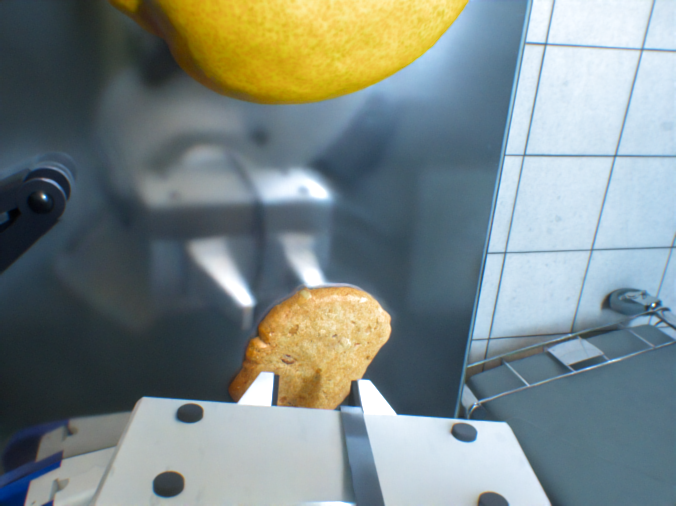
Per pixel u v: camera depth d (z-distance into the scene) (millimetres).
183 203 211
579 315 1403
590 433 1044
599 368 1182
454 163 228
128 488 123
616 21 1145
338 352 242
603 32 1148
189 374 238
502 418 1123
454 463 141
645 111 1234
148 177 205
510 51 216
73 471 232
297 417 152
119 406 236
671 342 1197
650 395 1096
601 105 1206
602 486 941
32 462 237
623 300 1368
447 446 147
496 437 153
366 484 122
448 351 262
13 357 219
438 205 234
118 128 197
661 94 1227
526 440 1055
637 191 1305
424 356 260
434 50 210
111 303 219
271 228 222
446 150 226
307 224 225
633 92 1211
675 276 1422
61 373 226
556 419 1088
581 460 991
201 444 139
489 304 1333
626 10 1141
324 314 234
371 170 222
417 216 234
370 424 153
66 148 196
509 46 216
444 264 245
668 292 1437
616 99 1208
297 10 130
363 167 221
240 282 228
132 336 226
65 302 215
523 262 1310
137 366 231
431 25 148
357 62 146
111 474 127
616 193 1295
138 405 151
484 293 1318
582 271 1355
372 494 119
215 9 130
